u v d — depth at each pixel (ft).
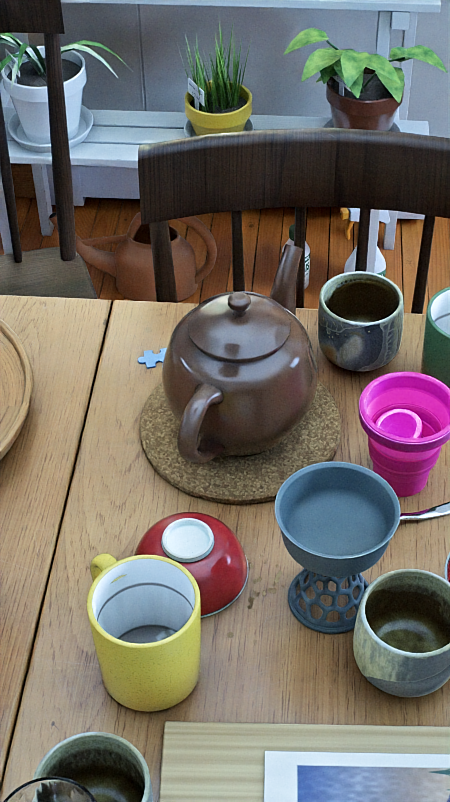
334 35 7.726
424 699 3.072
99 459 3.673
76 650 3.192
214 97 6.744
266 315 3.424
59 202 5.727
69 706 3.074
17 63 6.543
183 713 3.055
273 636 3.215
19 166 8.612
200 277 7.923
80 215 8.653
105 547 3.435
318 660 3.160
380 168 4.176
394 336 3.800
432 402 3.497
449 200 4.191
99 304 4.184
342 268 8.184
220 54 6.675
